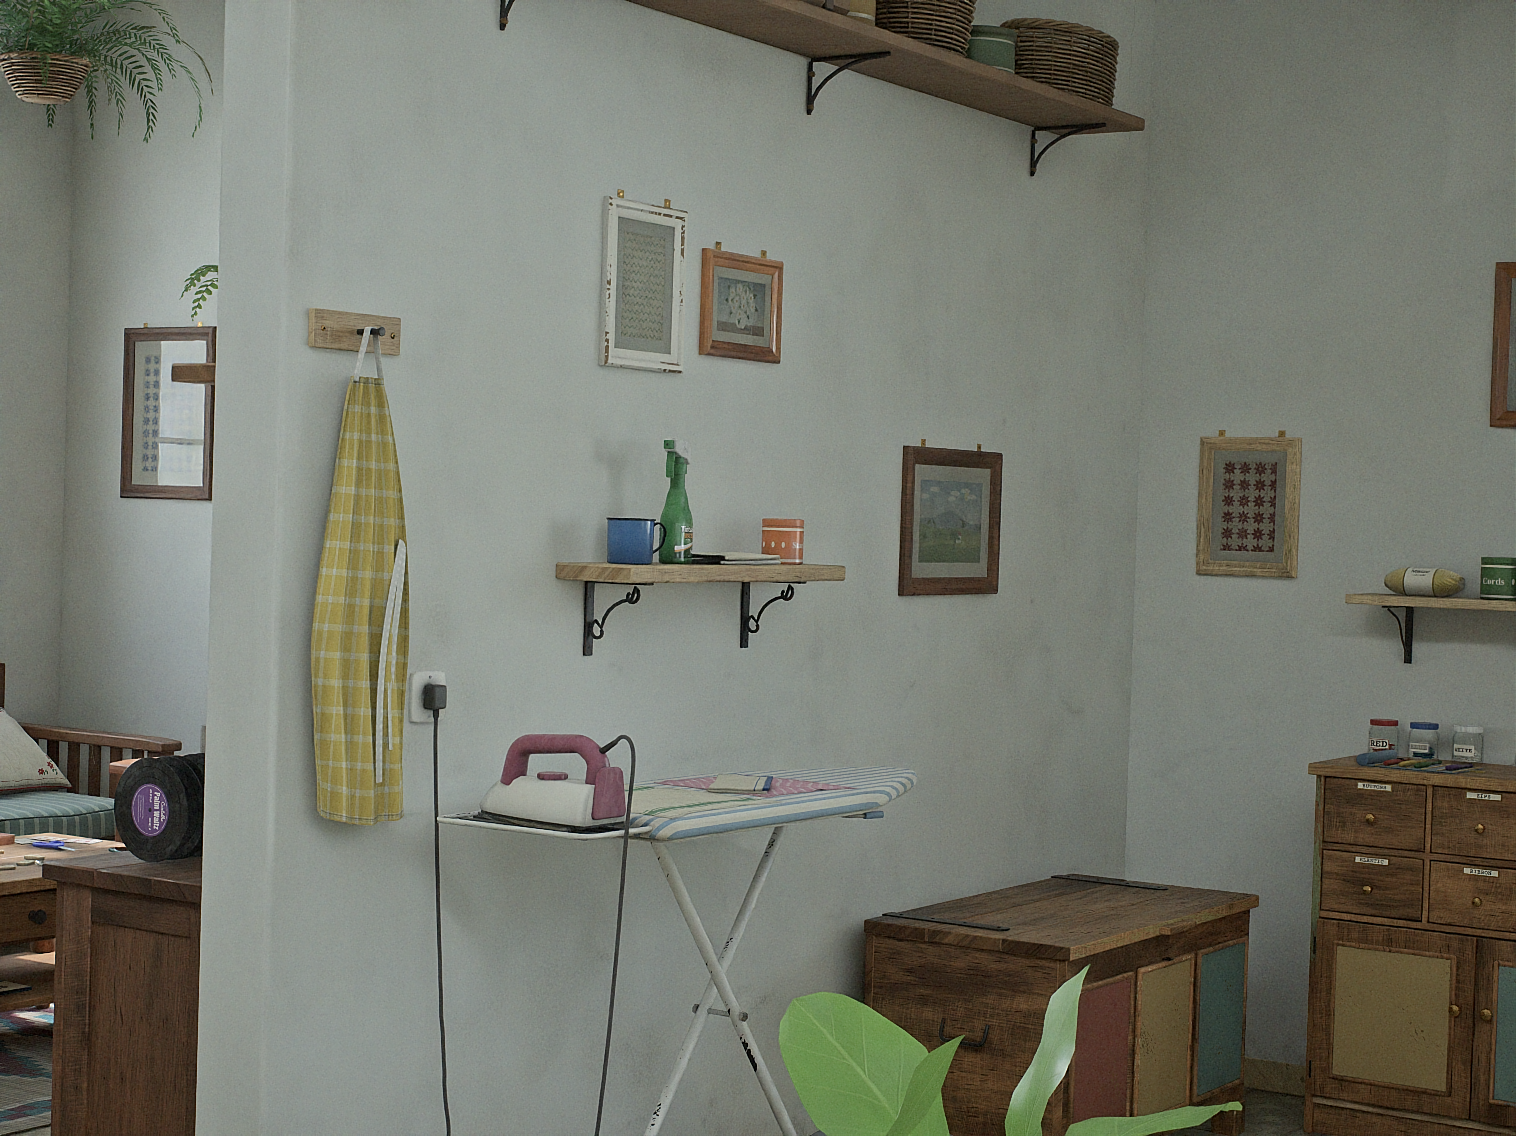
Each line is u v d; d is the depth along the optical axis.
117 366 8.455
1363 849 5.717
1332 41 6.135
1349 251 6.112
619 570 4.368
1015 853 5.940
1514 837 5.528
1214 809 6.306
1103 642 6.287
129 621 8.426
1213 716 6.307
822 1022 1.670
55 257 8.530
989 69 5.232
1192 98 6.335
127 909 4.152
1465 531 5.958
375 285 4.038
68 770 8.087
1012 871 5.931
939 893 5.644
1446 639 5.983
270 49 3.886
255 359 3.905
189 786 4.251
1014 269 5.824
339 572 3.925
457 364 4.211
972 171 5.642
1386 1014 5.666
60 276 8.551
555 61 4.396
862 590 5.318
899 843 5.488
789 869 5.124
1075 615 6.152
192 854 4.275
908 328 5.435
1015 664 5.903
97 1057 4.199
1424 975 5.618
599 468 4.546
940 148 5.519
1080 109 5.591
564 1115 4.534
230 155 3.934
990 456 5.718
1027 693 5.959
